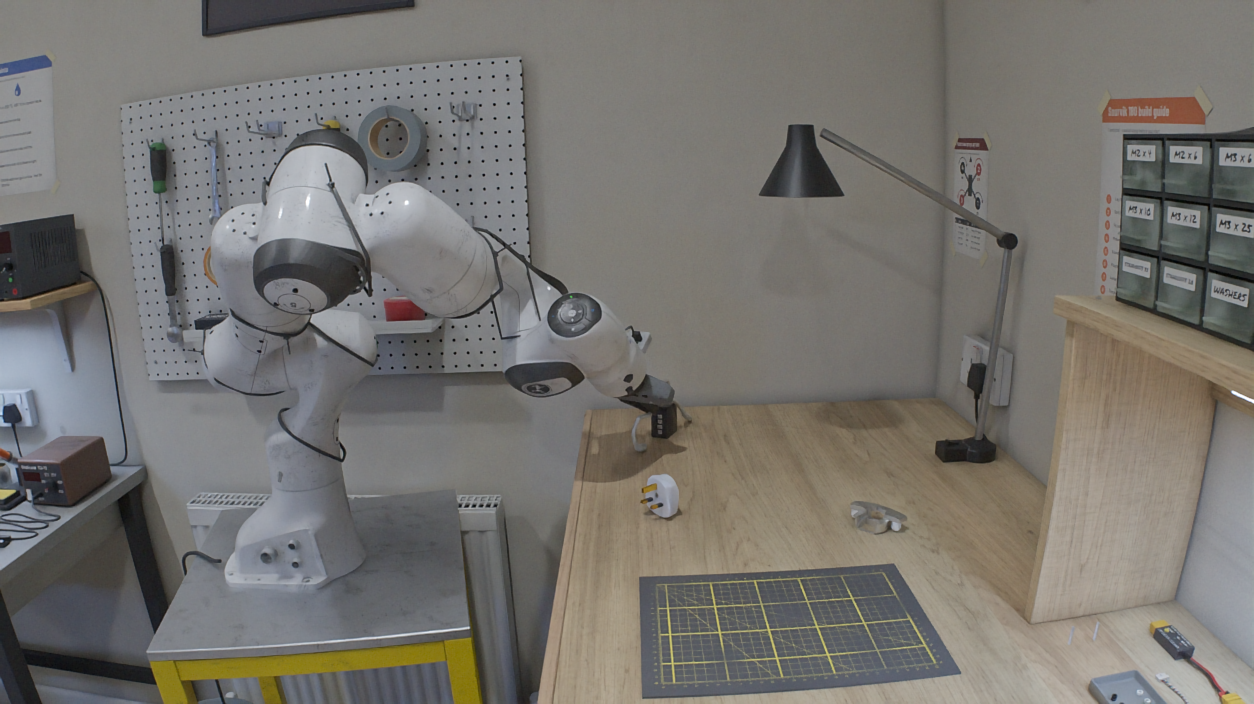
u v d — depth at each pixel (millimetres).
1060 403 684
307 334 1037
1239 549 629
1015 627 730
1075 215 957
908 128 1395
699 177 1422
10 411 1489
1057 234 1011
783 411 1457
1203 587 683
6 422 1495
